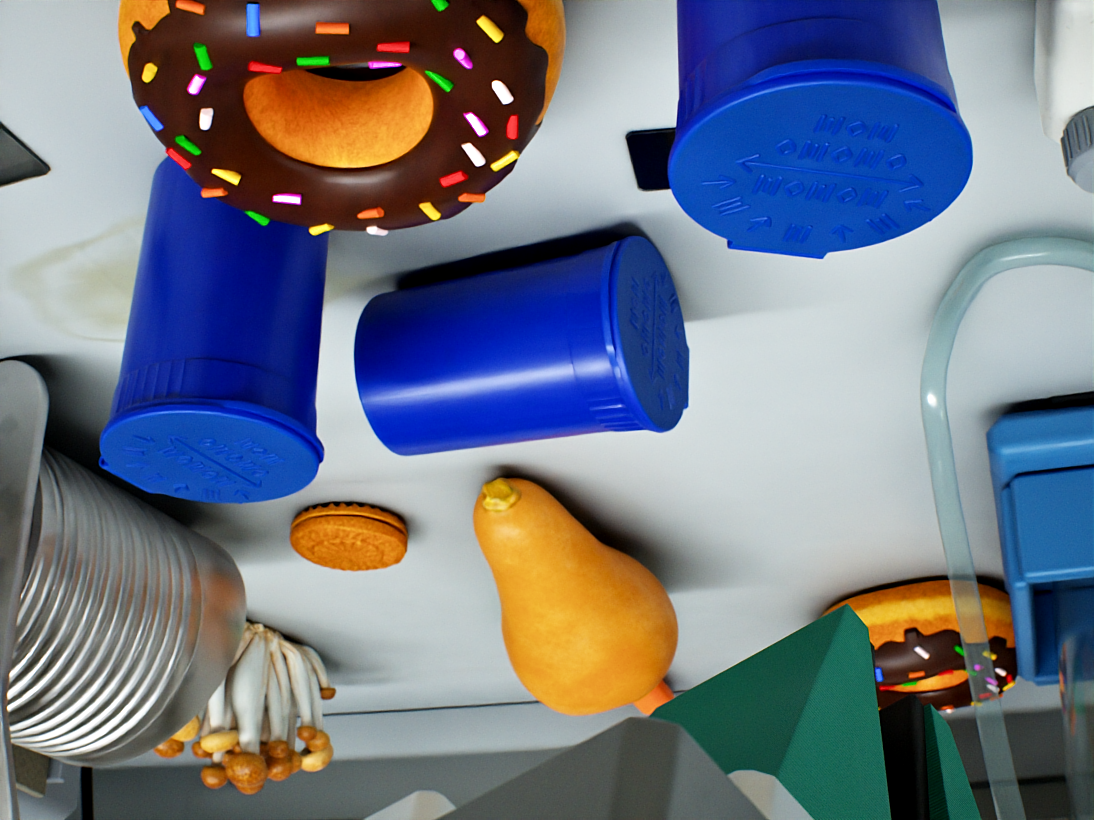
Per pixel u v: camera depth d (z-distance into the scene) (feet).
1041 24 1.141
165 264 1.314
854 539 2.116
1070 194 1.405
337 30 1.023
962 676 2.328
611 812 0.211
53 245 1.517
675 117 1.327
